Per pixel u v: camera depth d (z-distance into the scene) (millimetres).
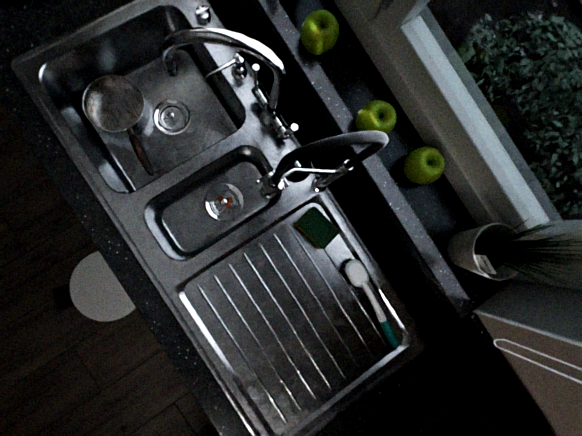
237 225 986
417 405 862
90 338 1641
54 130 826
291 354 872
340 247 909
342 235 909
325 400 875
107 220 832
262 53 574
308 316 885
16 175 1648
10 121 1662
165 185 854
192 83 1073
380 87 748
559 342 544
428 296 869
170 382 1675
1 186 1636
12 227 1630
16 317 1605
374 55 734
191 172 864
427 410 828
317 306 890
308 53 731
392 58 696
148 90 1053
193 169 866
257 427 842
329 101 730
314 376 876
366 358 897
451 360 924
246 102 896
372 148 522
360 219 918
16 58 826
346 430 873
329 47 699
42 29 843
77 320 1639
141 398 1652
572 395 594
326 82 732
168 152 1048
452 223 748
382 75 749
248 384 853
